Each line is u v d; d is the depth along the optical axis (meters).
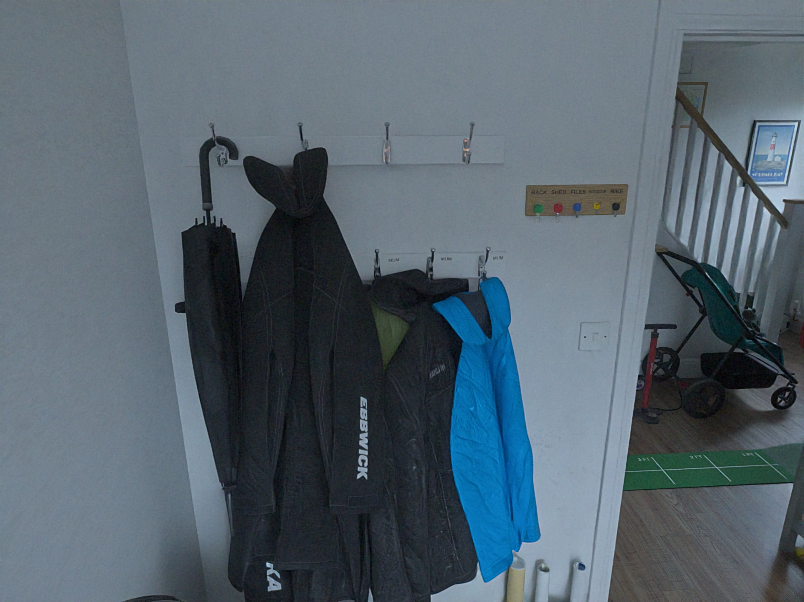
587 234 1.459
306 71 1.290
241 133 1.321
